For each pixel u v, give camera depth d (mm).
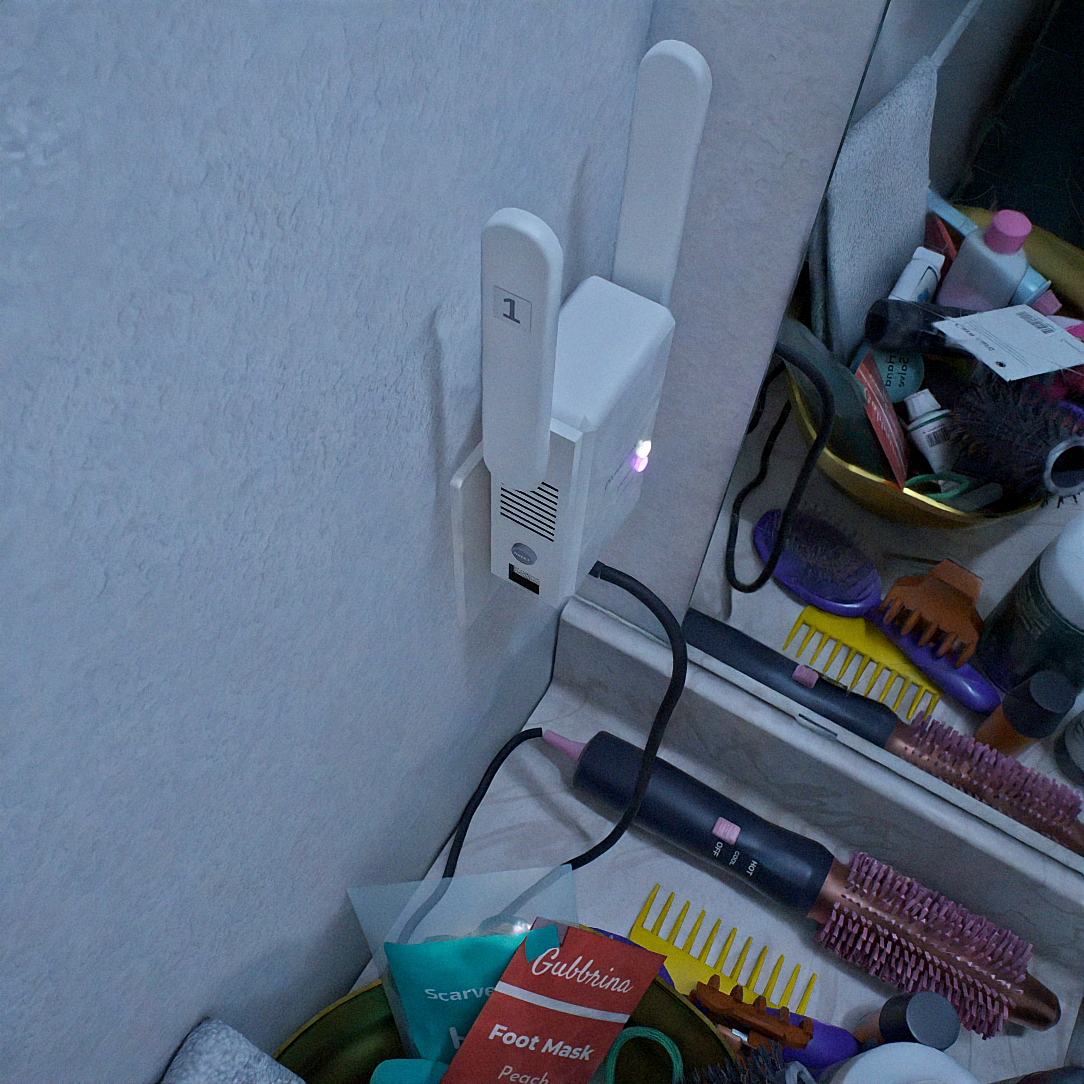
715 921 700
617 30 345
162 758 304
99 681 257
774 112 366
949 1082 504
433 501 399
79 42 167
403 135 262
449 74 267
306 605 342
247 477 273
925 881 698
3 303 178
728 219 410
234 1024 489
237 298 234
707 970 678
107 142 181
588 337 369
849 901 661
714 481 536
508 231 273
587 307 377
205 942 405
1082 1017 679
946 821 632
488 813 732
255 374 254
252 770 366
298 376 271
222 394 246
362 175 254
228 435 256
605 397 357
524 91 308
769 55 352
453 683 547
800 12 335
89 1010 341
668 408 513
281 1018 558
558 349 365
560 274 282
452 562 453
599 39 336
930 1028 580
